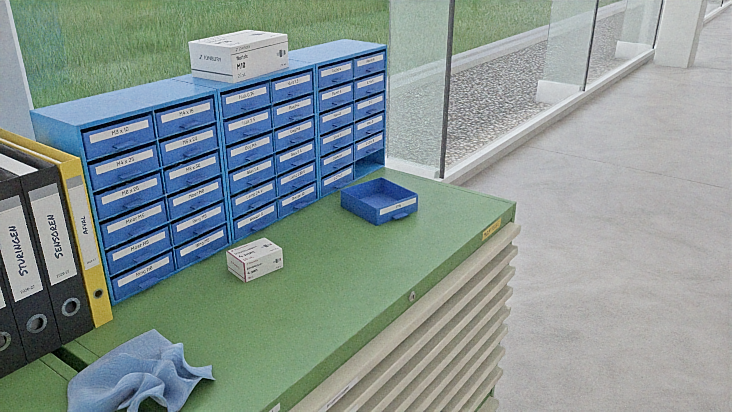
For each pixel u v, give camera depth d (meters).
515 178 4.643
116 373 0.960
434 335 1.375
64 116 1.065
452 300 1.389
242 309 1.160
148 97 1.181
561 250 3.627
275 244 1.394
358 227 1.473
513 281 3.312
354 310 1.158
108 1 13.959
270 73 1.369
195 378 0.961
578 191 4.422
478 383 1.638
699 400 2.488
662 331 2.909
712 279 3.335
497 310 1.613
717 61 8.606
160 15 11.779
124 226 1.145
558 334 2.887
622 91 7.047
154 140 1.151
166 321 1.125
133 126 1.107
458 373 1.544
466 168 4.543
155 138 1.156
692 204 4.224
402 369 1.270
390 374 1.184
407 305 1.236
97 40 9.122
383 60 1.697
